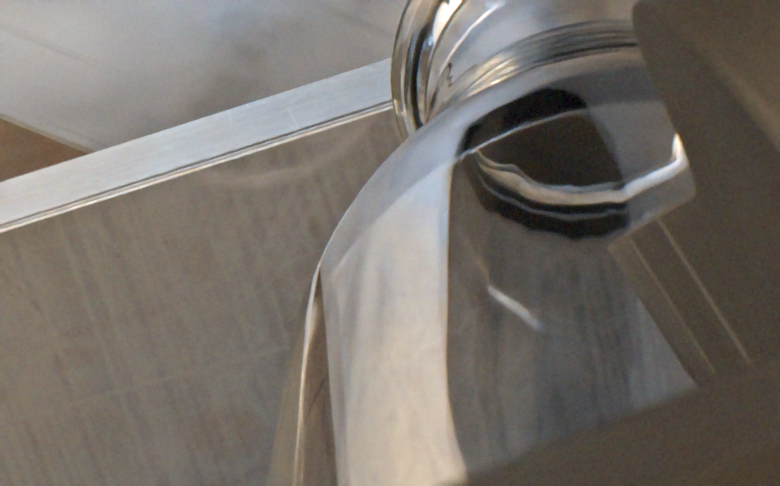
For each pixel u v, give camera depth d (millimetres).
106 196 402
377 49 480
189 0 477
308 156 400
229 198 402
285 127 407
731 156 63
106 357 410
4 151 1284
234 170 401
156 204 403
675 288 103
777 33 56
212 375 411
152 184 402
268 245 404
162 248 405
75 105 483
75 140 485
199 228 404
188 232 404
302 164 401
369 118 398
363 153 400
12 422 413
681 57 60
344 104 409
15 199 422
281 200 402
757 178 60
